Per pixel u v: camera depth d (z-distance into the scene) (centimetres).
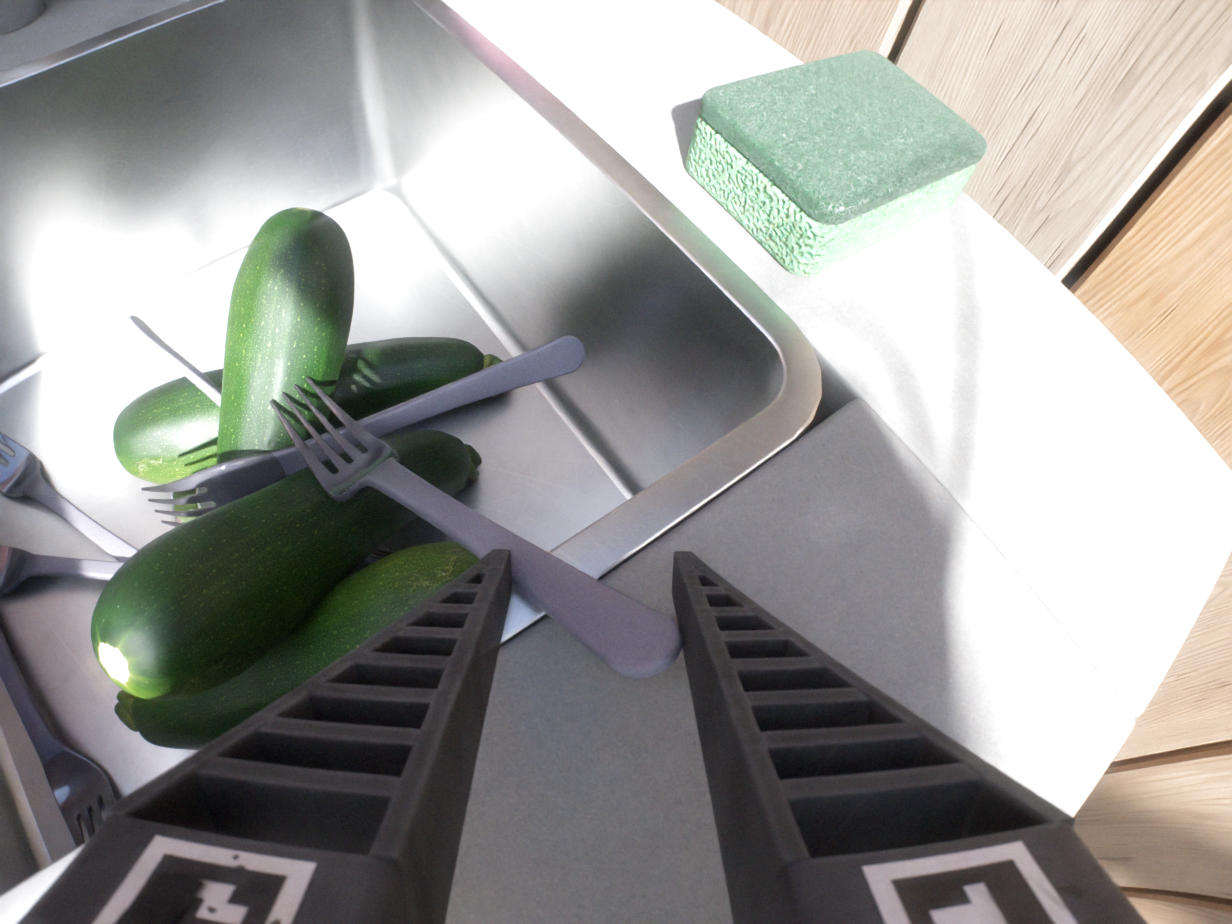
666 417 28.7
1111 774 40.1
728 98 21.2
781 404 19.6
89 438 32.6
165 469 29.1
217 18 27.4
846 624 16.8
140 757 26.0
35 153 25.9
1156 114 21.7
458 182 33.8
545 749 14.6
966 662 16.7
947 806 7.3
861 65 23.7
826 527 18.1
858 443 19.4
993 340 22.2
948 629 17.1
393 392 32.9
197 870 5.4
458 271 40.2
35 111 24.6
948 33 27.2
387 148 39.5
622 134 24.5
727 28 29.4
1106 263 26.8
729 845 8.4
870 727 8.4
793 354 20.5
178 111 29.8
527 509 34.2
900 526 18.3
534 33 27.3
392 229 41.7
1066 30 22.8
